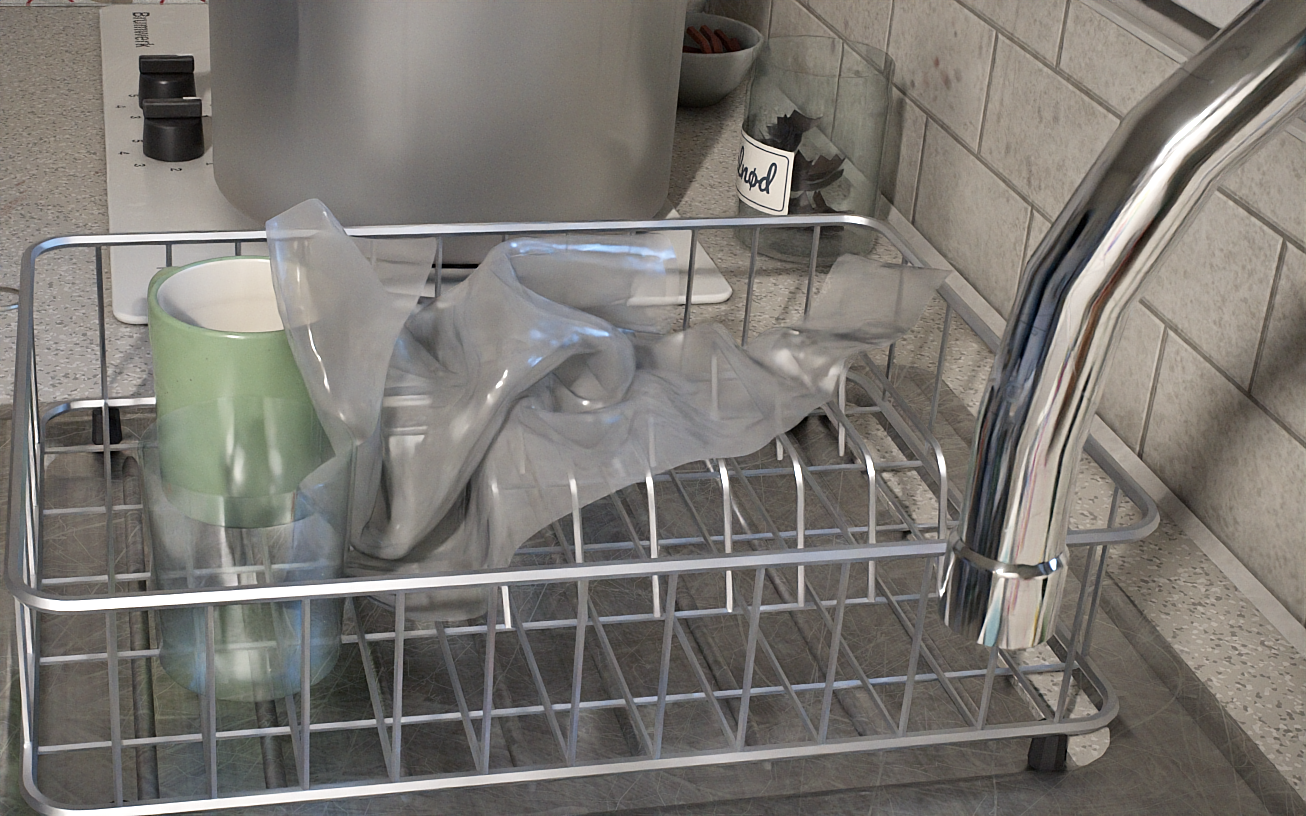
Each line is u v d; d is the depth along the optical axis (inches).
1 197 47.01
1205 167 14.56
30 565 31.08
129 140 50.31
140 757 28.51
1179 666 31.83
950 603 16.24
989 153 44.17
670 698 29.47
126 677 30.38
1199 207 14.81
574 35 41.82
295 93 42.47
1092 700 31.08
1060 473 15.51
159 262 43.56
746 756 28.16
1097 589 30.35
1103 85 39.02
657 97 44.63
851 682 30.11
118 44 57.36
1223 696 31.42
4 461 35.59
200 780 28.27
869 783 29.13
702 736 29.92
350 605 31.10
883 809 28.21
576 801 28.35
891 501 35.09
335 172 42.75
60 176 48.45
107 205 46.96
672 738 29.83
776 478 37.27
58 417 37.19
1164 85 14.78
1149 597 33.96
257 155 43.89
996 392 15.48
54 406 36.22
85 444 36.83
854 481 37.35
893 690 31.30
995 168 43.91
